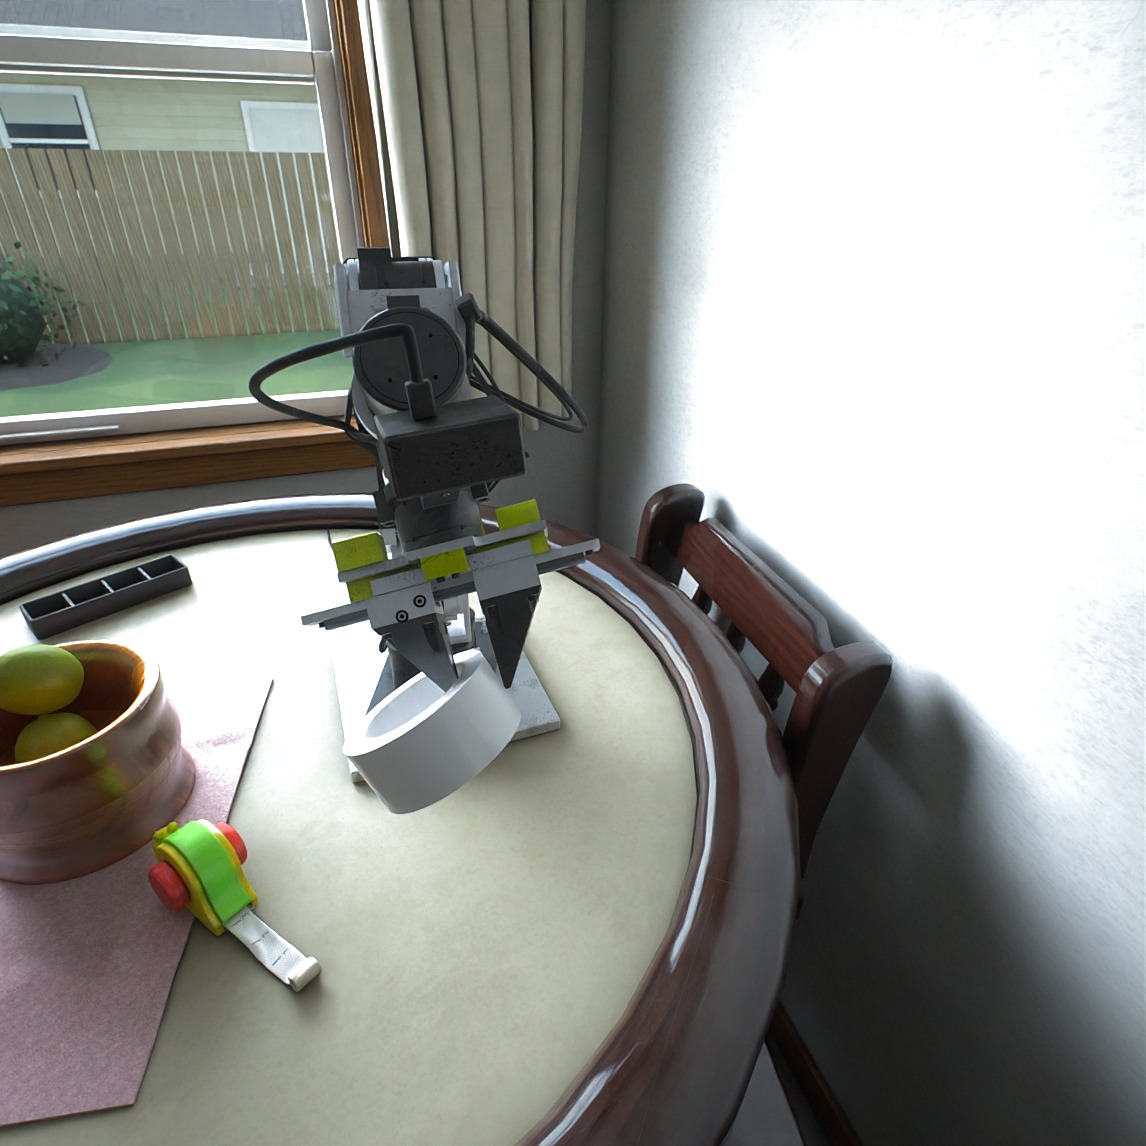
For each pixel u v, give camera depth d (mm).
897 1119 919
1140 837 558
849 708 744
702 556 1029
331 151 1207
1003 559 637
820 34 751
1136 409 512
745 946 524
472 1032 503
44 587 1003
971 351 635
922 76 639
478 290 1227
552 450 1562
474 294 1224
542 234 1214
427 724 421
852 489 814
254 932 560
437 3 1023
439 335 400
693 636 859
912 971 845
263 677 837
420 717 428
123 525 1088
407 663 746
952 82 612
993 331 612
